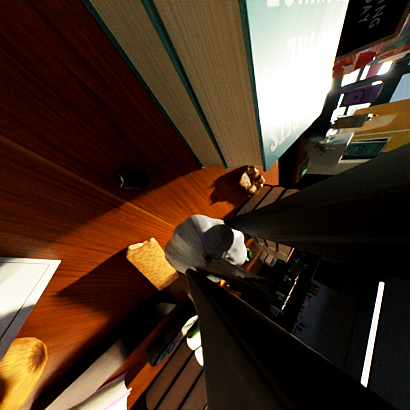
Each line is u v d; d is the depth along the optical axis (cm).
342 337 335.9
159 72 8.1
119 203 10.8
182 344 32.7
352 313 358.6
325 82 11.7
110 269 12.4
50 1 5.7
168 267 15.9
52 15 5.9
